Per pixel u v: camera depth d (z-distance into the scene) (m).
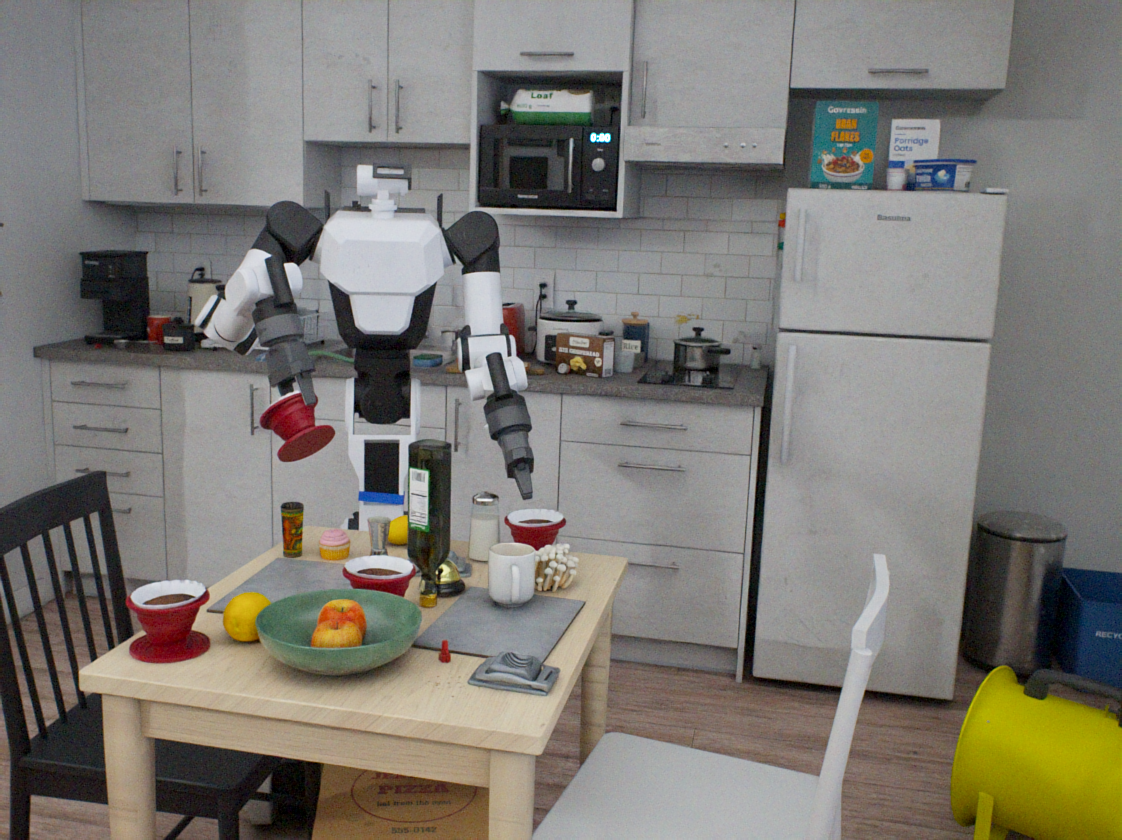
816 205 3.086
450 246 2.532
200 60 3.751
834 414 3.178
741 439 3.292
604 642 2.201
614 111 3.771
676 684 3.404
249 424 3.657
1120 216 3.493
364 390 2.595
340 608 1.716
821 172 3.343
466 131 3.587
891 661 3.269
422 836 1.812
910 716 3.235
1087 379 3.602
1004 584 3.498
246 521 3.725
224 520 3.744
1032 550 3.448
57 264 3.848
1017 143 3.523
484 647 1.744
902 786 2.836
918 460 3.147
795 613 3.309
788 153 3.687
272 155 3.754
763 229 3.740
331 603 1.714
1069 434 3.645
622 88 3.397
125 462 3.791
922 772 2.911
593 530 3.450
